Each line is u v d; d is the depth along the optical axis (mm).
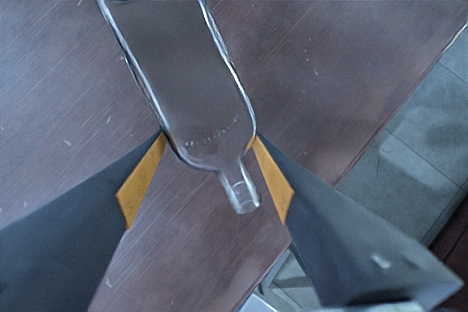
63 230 56
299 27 254
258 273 223
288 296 1048
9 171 238
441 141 1128
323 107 243
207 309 220
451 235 961
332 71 248
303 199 78
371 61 249
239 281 223
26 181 237
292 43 252
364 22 254
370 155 1123
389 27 253
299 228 78
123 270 225
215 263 225
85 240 57
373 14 255
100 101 246
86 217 62
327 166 235
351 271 51
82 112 245
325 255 60
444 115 1143
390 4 257
